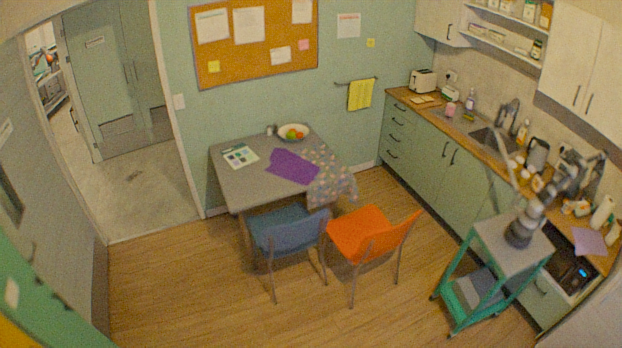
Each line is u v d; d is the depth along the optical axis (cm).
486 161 183.7
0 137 87.3
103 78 276.6
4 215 83.3
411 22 237.5
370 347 172.6
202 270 218.0
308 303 200.2
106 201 272.2
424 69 265.8
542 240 133.4
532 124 190.7
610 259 107.9
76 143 367.5
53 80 489.7
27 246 99.0
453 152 213.9
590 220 132.9
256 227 196.0
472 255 226.6
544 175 171.6
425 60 270.5
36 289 66.1
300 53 212.8
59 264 129.6
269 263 176.2
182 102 193.7
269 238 155.3
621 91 93.0
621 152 118.7
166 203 274.9
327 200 201.0
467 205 212.4
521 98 193.9
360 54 236.6
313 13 197.5
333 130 271.7
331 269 223.6
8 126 96.2
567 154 146.3
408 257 231.0
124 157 336.1
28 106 121.4
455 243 240.0
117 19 247.5
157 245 233.6
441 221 257.5
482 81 226.2
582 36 106.8
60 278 124.9
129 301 186.9
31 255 100.5
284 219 203.6
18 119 108.3
